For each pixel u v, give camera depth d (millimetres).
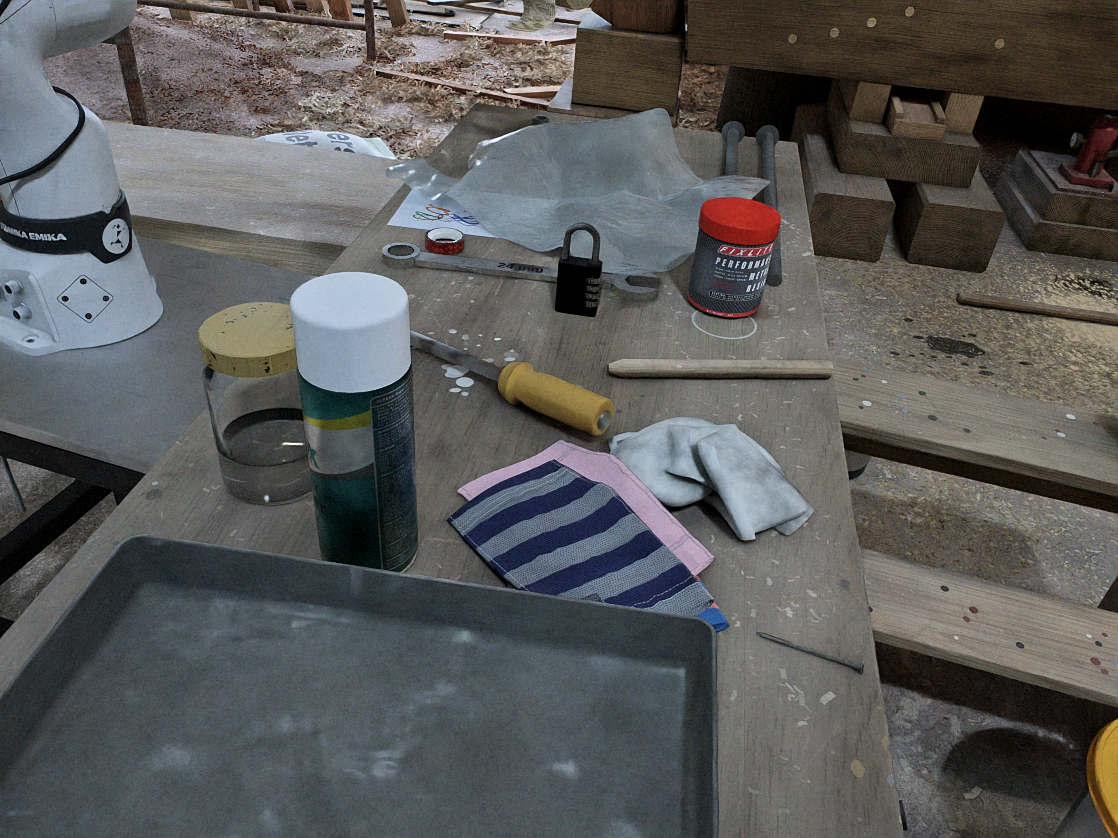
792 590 568
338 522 514
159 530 572
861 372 1318
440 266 898
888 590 1258
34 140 830
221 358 529
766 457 648
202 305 1039
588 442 681
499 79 4045
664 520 579
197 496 600
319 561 498
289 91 3568
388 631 513
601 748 460
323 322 437
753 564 585
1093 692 1141
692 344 814
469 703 477
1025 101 3732
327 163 2126
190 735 450
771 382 771
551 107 2957
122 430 839
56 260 901
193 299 1049
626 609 486
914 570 1295
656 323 842
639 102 2957
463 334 799
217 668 484
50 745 440
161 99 3264
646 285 905
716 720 431
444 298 852
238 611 517
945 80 2693
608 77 2927
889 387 1289
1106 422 1254
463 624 511
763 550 597
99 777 428
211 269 1113
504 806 431
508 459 657
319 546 549
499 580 557
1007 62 2637
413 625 515
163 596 522
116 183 923
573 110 2949
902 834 438
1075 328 2462
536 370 759
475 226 993
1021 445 1193
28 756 433
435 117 3523
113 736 446
